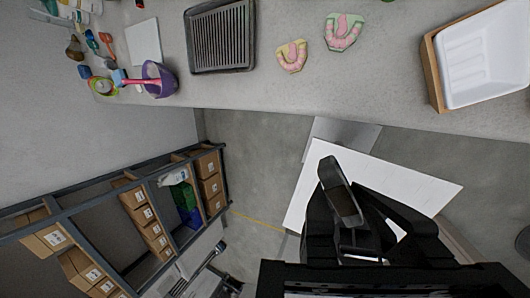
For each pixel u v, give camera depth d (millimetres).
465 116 189
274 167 1438
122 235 949
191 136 1461
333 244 76
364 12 195
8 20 439
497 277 56
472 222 903
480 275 57
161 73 327
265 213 1748
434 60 161
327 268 67
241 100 336
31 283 574
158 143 1134
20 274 543
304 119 1155
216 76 339
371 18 194
